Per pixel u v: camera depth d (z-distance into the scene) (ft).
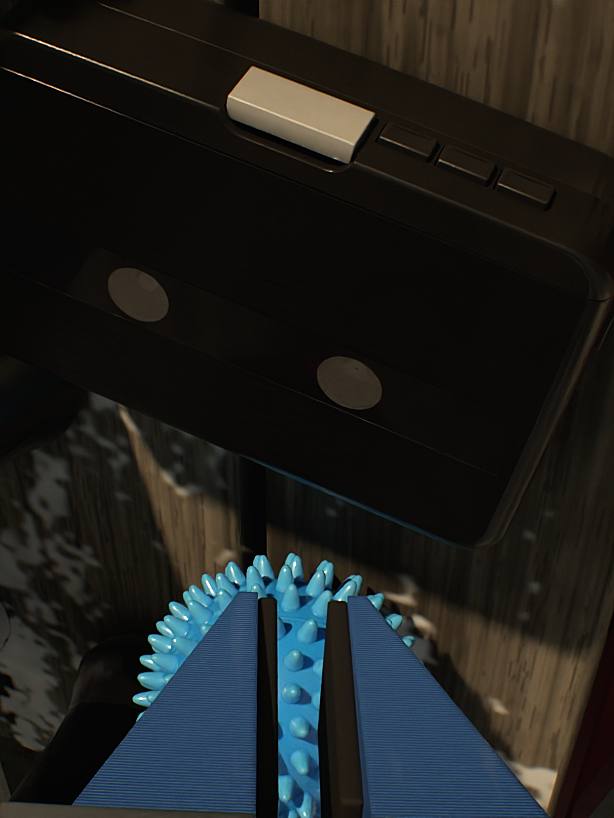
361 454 0.884
